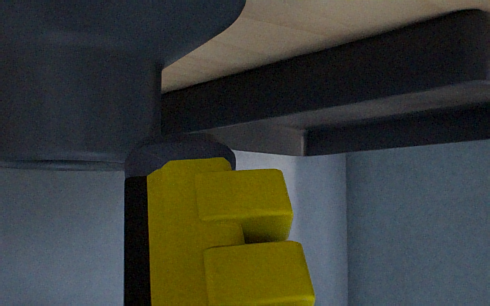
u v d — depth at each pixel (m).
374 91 0.269
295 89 0.310
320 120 0.513
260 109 0.330
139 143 0.067
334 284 0.660
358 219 0.674
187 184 0.062
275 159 0.601
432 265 0.600
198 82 0.381
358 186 0.678
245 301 0.052
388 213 0.644
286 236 0.063
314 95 0.299
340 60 0.287
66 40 0.095
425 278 0.605
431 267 0.601
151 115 0.106
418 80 0.251
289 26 0.264
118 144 0.098
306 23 0.259
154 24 0.100
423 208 0.613
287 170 0.614
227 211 0.059
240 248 0.056
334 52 0.290
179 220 0.059
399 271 0.629
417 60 0.252
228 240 0.057
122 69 0.100
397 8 0.240
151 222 0.060
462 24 0.237
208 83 0.373
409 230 0.623
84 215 0.437
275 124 0.533
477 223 0.568
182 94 0.394
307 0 0.231
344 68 0.284
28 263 0.402
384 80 0.265
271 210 0.060
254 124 0.517
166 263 0.055
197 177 0.063
